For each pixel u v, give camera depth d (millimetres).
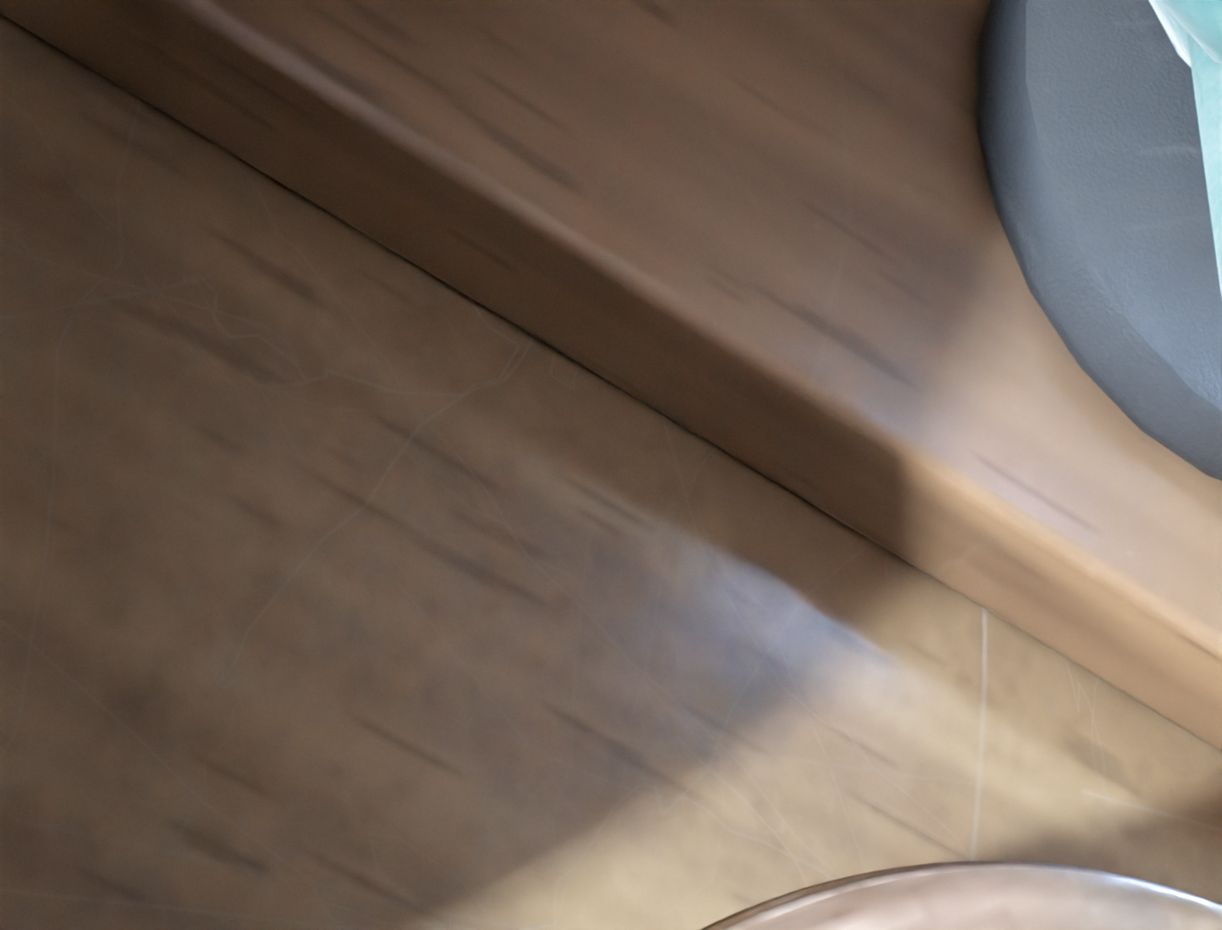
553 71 224
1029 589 243
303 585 209
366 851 204
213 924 195
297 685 206
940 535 239
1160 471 248
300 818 202
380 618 212
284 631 207
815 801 229
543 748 216
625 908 215
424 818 207
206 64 211
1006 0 253
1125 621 244
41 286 206
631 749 220
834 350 230
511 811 212
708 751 225
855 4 248
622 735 220
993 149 247
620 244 221
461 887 207
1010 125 246
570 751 217
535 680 218
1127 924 114
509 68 222
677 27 234
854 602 239
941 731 240
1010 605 245
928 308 239
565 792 215
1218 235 50
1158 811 251
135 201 213
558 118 223
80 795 193
